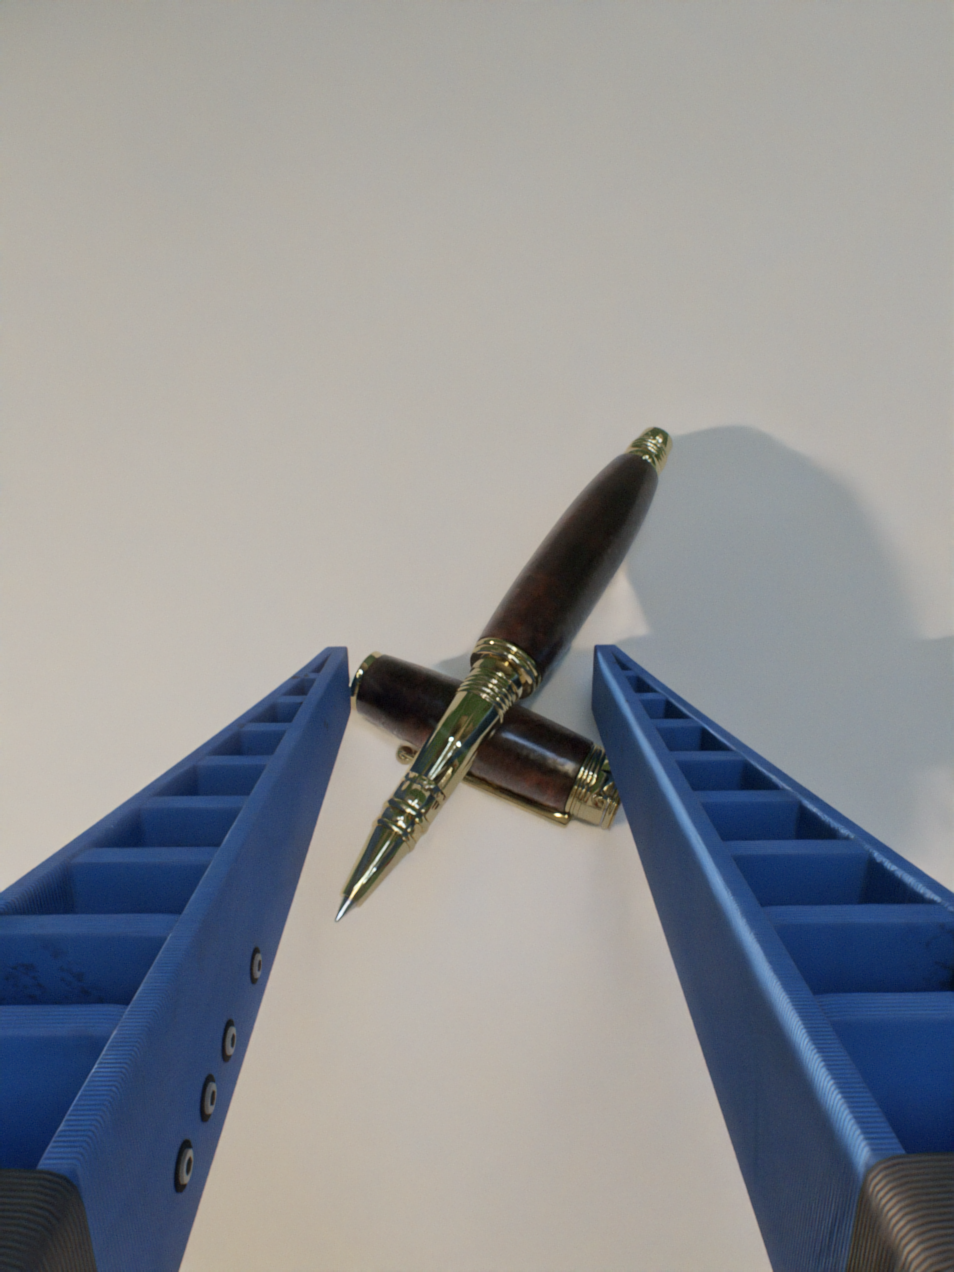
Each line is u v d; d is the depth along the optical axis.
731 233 0.228
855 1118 0.052
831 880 0.085
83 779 0.169
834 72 0.256
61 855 0.083
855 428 0.198
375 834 0.132
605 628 0.179
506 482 0.196
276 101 0.263
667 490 0.193
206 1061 0.072
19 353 0.221
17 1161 0.064
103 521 0.197
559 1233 0.133
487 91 0.260
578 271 0.225
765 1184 0.067
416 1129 0.140
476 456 0.200
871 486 0.191
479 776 0.159
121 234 0.240
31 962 0.072
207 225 0.240
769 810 0.095
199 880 0.083
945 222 0.226
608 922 0.153
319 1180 0.138
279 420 0.207
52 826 0.166
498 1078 0.143
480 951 0.152
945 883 0.153
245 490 0.199
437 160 0.247
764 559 0.184
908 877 0.079
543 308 0.220
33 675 0.180
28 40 0.284
